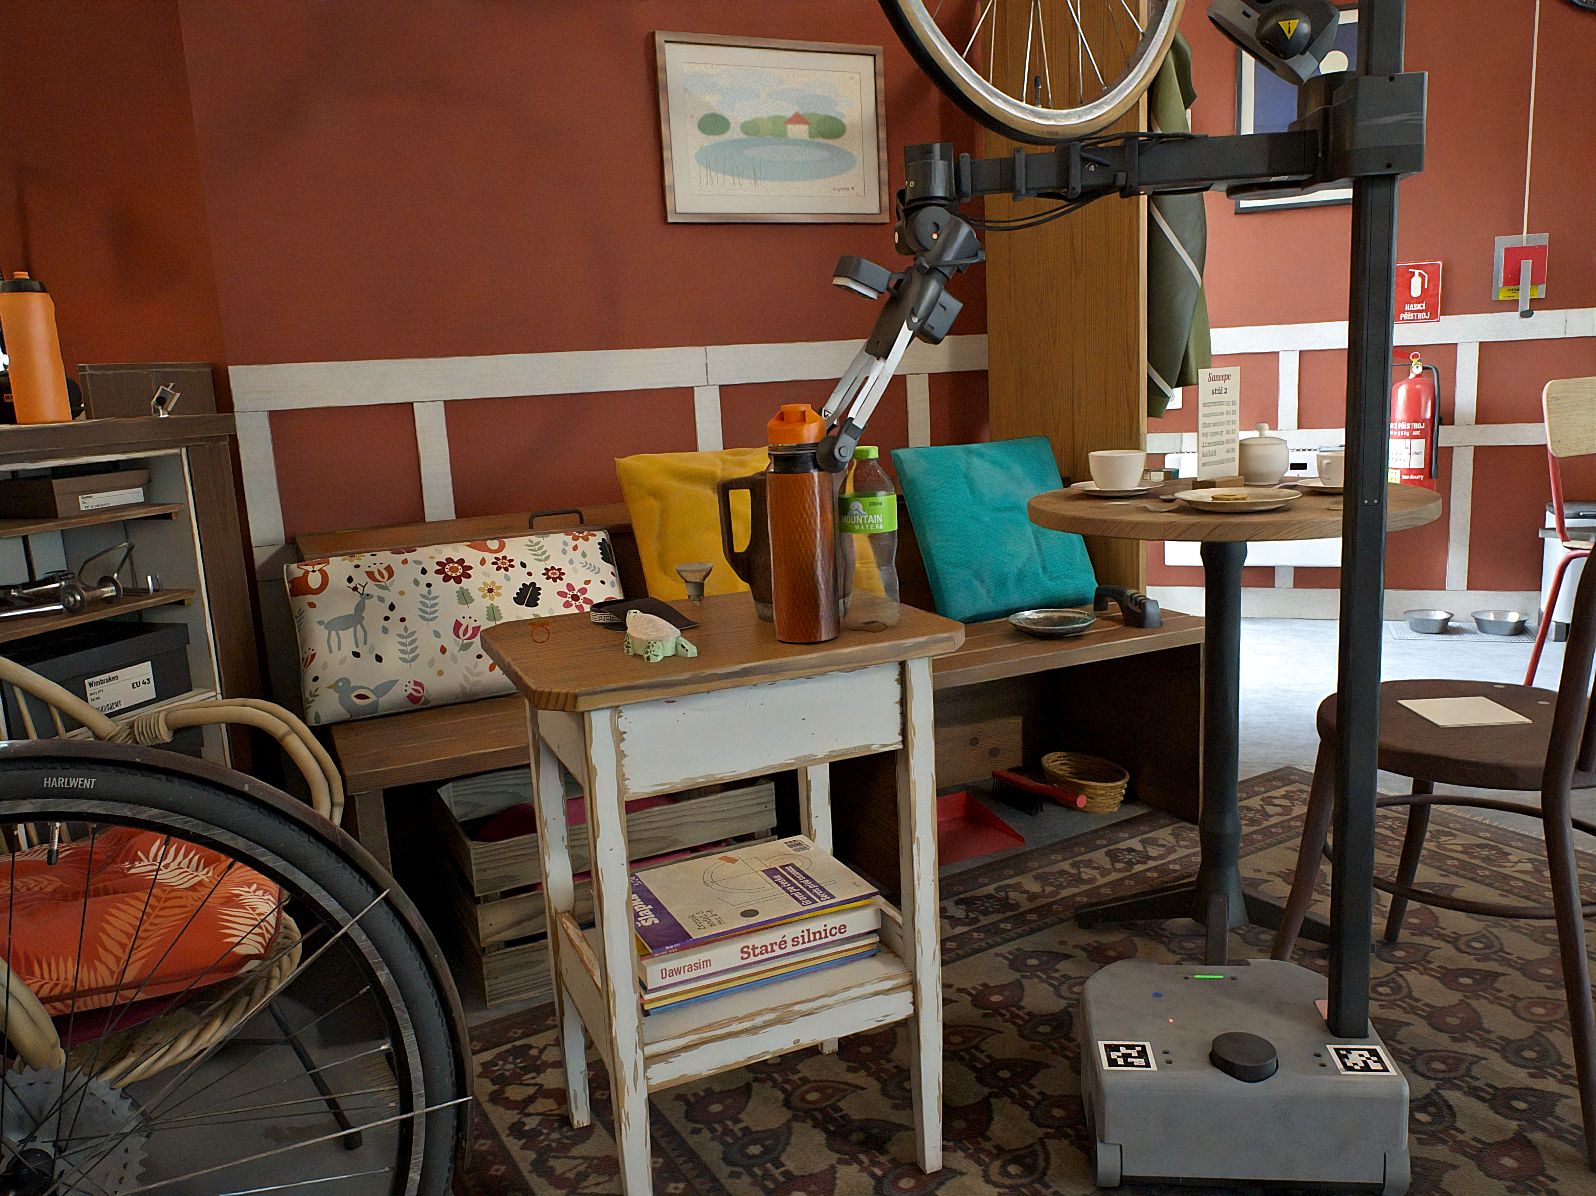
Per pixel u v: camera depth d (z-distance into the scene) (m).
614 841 1.245
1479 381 4.026
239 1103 1.710
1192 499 1.775
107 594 1.894
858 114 2.867
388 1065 1.781
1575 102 3.792
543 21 2.549
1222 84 4.117
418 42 2.454
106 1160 1.056
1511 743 1.532
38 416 1.873
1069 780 2.617
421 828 2.328
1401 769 1.538
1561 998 1.797
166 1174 1.562
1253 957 1.962
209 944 1.210
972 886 2.278
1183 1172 1.392
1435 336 4.039
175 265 2.390
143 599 1.941
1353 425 1.315
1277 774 2.785
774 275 2.847
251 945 1.224
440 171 2.506
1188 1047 1.436
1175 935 2.049
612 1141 1.575
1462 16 3.850
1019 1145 1.526
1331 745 1.650
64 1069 0.998
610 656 1.305
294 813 1.080
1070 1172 1.471
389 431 2.538
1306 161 1.297
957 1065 1.705
